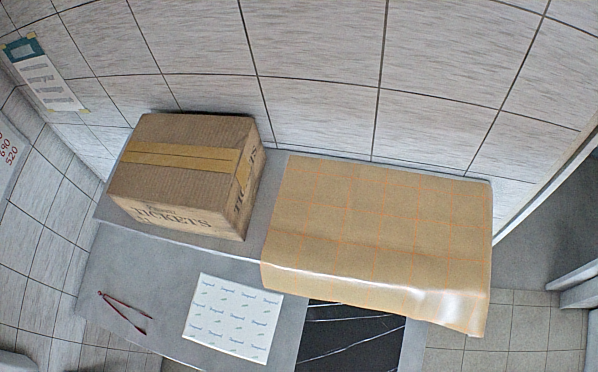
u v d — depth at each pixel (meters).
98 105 0.691
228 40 0.481
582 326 1.743
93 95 0.654
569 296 1.738
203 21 0.448
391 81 0.510
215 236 0.646
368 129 0.632
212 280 1.094
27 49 0.493
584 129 0.491
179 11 0.430
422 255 0.627
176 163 0.569
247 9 0.422
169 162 0.571
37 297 0.816
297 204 0.682
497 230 0.934
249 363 0.970
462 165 0.673
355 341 1.000
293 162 0.727
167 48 0.506
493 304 1.874
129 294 1.063
